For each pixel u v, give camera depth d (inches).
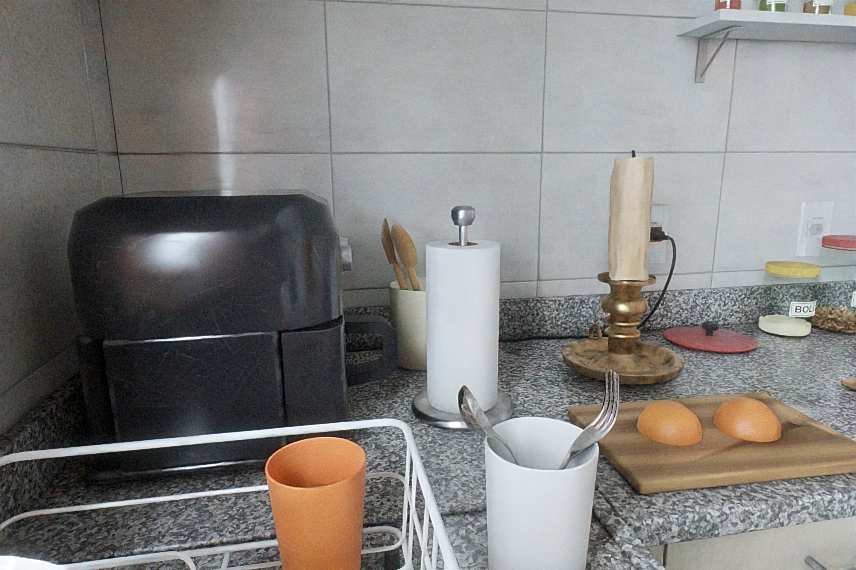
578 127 41.67
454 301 27.66
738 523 21.66
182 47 35.49
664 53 41.75
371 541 19.83
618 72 41.37
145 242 21.09
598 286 44.82
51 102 27.44
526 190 41.94
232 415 23.15
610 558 18.87
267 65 36.66
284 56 36.75
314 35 36.83
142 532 20.43
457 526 20.63
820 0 39.57
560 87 40.76
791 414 28.30
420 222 40.89
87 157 31.34
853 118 46.07
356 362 38.27
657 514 21.25
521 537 16.38
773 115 44.59
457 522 20.86
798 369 36.28
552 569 16.45
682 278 46.17
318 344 23.15
